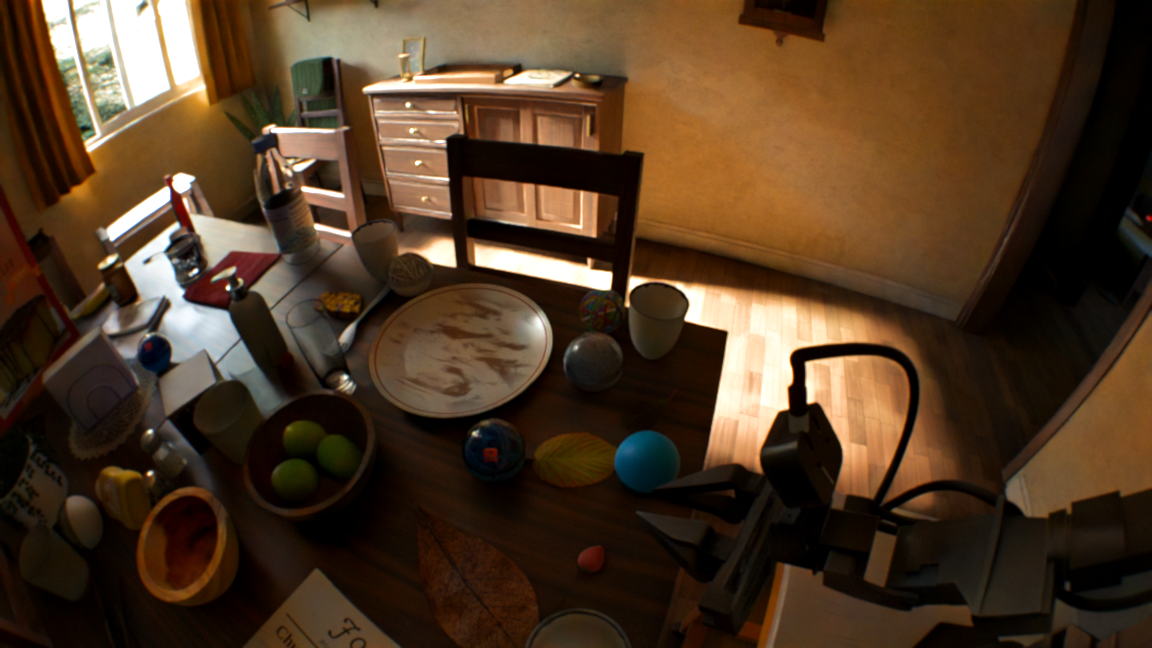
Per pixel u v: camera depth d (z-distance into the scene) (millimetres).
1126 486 579
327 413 515
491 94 1661
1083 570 109
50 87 948
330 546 421
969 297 1750
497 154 845
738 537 282
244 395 484
